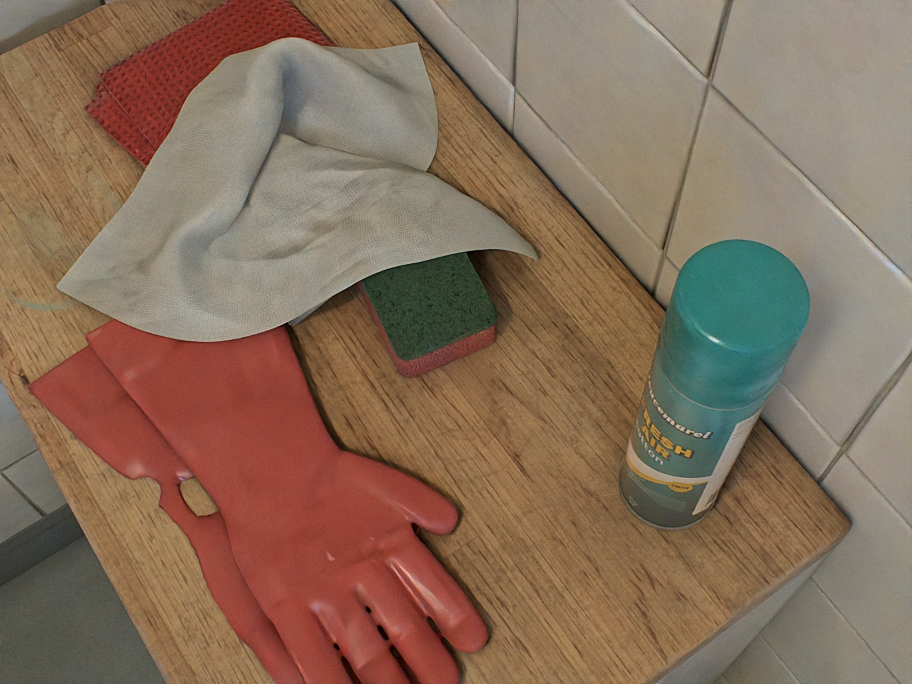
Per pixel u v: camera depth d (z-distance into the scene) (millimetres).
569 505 643
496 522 639
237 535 625
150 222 728
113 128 764
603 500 644
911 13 404
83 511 646
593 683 598
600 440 662
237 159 700
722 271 463
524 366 684
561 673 600
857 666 743
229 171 697
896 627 666
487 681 599
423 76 788
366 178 715
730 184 567
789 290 458
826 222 515
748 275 462
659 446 551
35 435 668
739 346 447
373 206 695
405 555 616
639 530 636
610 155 663
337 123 753
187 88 772
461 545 633
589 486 649
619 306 703
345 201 709
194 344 677
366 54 795
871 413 572
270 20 799
